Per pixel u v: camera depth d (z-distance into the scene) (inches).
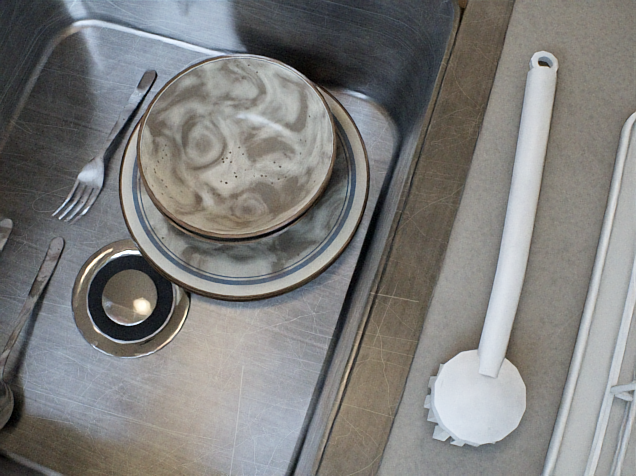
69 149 24.90
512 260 14.30
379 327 15.42
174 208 20.88
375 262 17.24
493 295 14.27
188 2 23.55
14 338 22.40
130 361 22.82
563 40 17.58
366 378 15.12
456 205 16.18
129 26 26.14
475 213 16.29
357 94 25.35
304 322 23.16
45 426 22.23
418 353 15.41
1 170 24.71
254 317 23.21
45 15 25.03
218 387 22.59
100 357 22.86
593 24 17.72
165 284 23.51
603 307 15.50
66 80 25.68
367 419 14.88
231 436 22.16
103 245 23.91
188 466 21.90
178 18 24.68
